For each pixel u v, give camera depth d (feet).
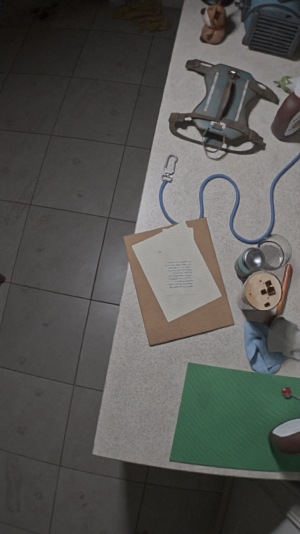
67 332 6.203
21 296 6.311
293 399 3.185
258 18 3.472
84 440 5.824
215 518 5.548
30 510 5.512
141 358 3.263
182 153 3.678
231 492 5.591
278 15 3.370
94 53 7.413
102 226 6.594
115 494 5.630
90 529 5.470
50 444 5.792
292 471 3.037
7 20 7.667
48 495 5.590
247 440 3.104
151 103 7.142
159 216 3.536
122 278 6.408
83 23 7.619
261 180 3.635
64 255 6.475
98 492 5.631
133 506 5.587
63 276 6.398
